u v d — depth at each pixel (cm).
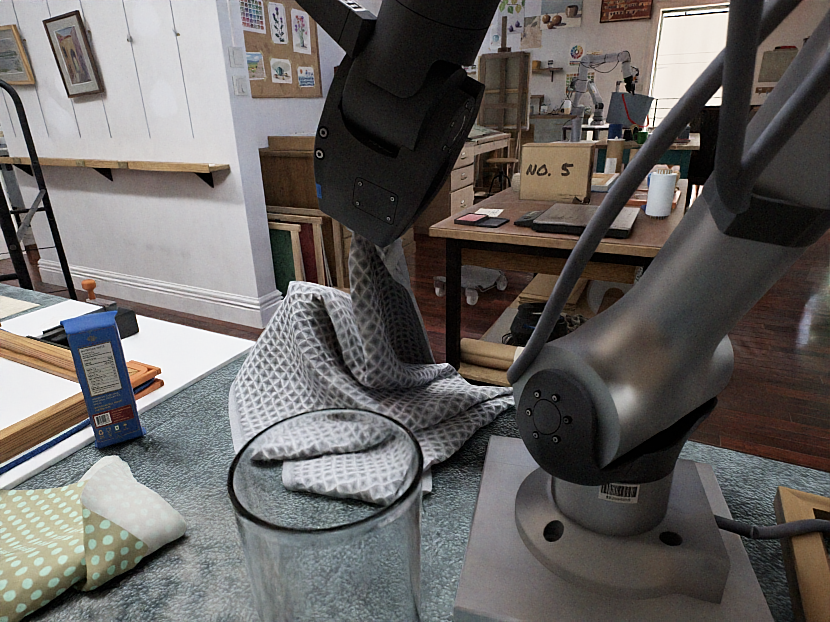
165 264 304.9
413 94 30.8
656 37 670.4
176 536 33.3
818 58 16.9
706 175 544.0
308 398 45.3
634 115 462.3
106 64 270.8
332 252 329.8
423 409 43.1
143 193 292.3
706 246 21.0
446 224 163.9
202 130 256.2
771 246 19.7
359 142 33.9
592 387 23.7
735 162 15.9
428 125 31.9
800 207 18.3
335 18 30.4
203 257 287.8
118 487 33.8
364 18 30.0
